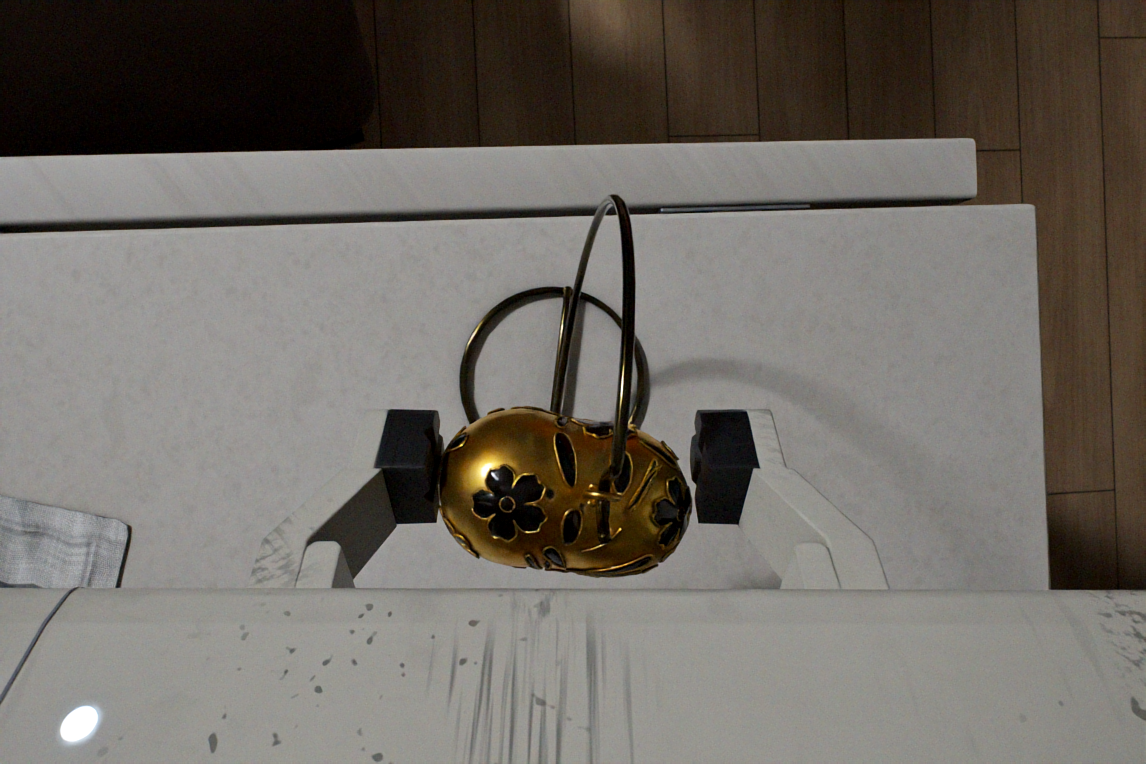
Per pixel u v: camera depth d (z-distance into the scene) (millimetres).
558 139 995
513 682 104
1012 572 275
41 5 451
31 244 238
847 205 308
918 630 109
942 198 307
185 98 621
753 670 105
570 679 104
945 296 271
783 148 298
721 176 296
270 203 278
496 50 984
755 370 264
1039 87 1064
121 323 242
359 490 138
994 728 99
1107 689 103
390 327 250
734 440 147
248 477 247
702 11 1012
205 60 574
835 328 266
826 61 1031
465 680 104
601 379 258
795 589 116
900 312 269
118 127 630
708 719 100
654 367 260
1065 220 1071
